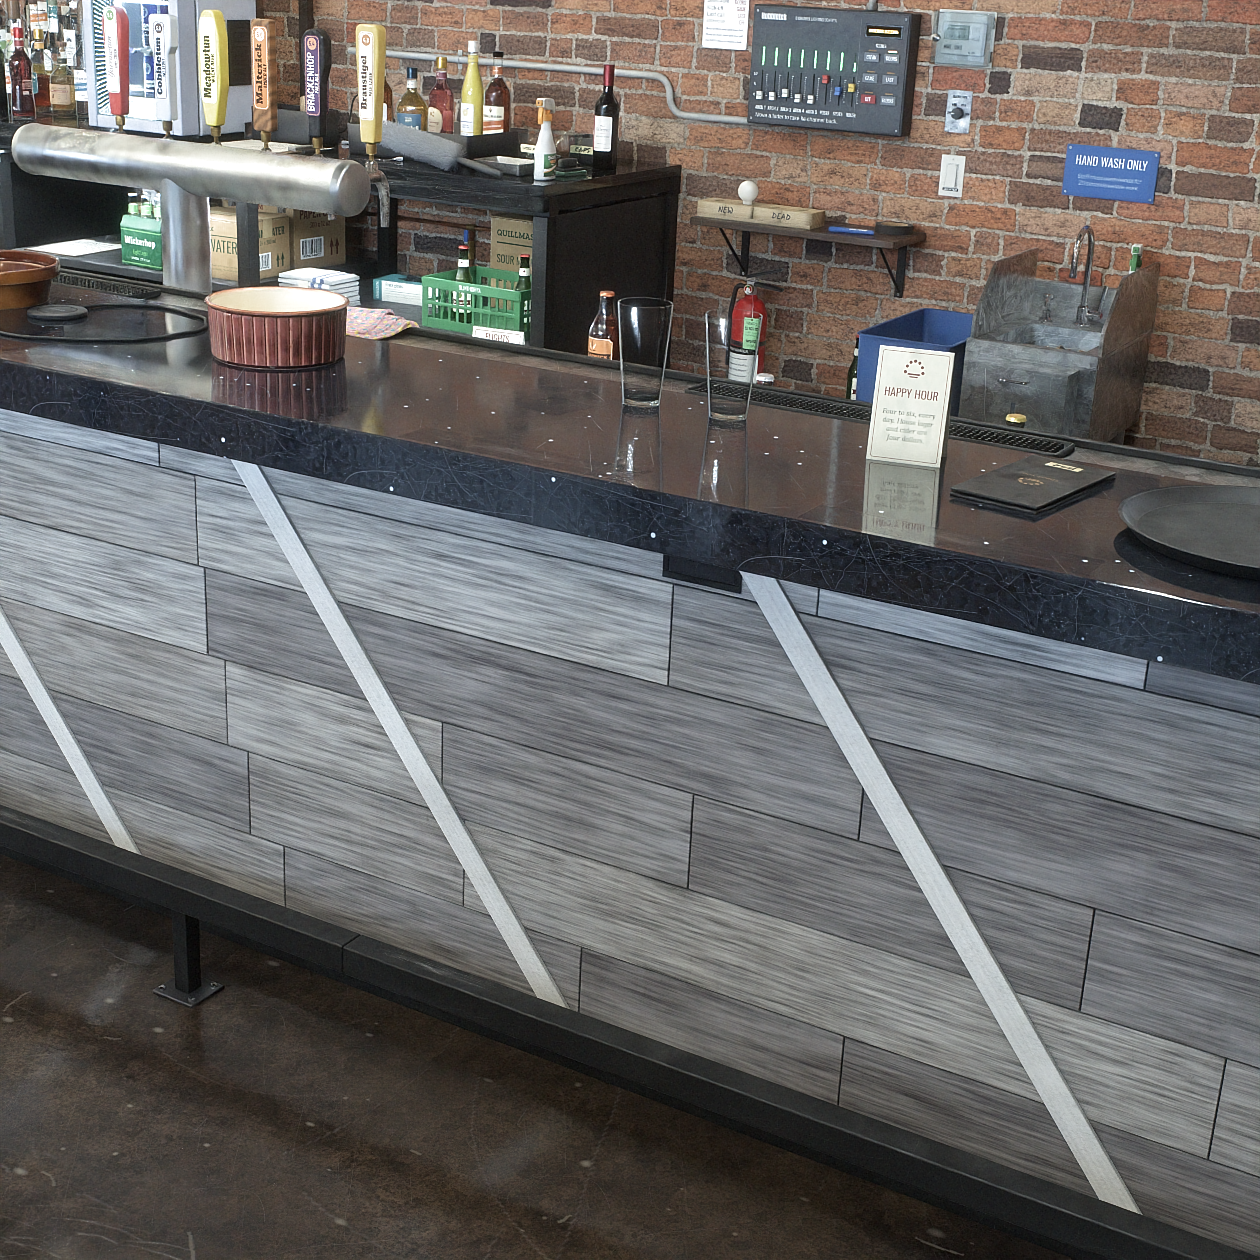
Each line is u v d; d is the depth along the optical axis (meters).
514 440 2.514
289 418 2.580
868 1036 2.668
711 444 2.539
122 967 3.222
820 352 5.728
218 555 3.060
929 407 2.467
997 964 2.522
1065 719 2.375
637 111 5.815
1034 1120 2.566
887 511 2.269
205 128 5.842
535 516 2.412
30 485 3.246
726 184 5.730
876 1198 2.711
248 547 3.021
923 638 2.446
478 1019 2.796
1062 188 5.203
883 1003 2.639
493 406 2.691
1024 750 2.417
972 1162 2.450
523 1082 2.949
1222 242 5.030
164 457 3.061
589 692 2.751
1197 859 2.337
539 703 2.805
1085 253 5.227
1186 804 2.324
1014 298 5.164
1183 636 2.016
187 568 3.105
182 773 3.254
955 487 2.345
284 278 5.828
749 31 5.551
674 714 2.684
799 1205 2.689
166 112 3.738
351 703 3.001
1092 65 5.074
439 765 2.942
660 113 5.777
